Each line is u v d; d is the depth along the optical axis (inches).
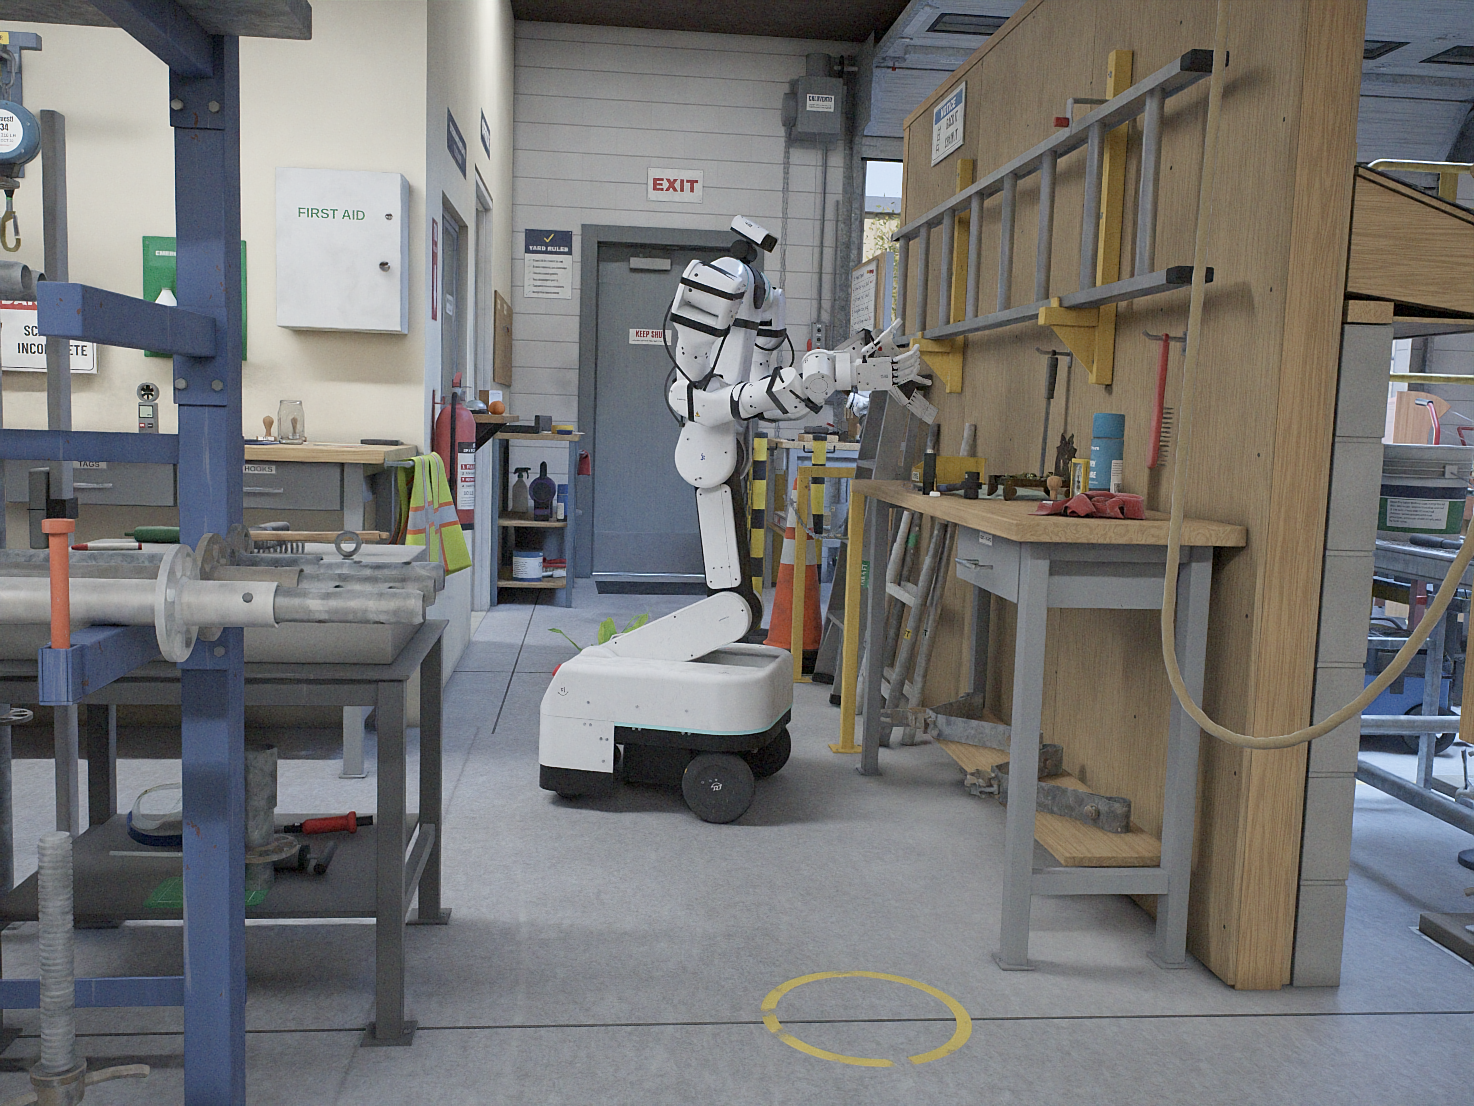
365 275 152.64
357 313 152.99
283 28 61.89
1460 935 103.12
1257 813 93.75
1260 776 93.47
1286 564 91.99
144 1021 84.86
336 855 92.65
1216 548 97.91
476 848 120.12
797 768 151.26
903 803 138.74
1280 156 90.00
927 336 165.10
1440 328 95.82
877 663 148.39
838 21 297.14
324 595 54.04
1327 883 95.49
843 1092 78.67
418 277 159.05
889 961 97.96
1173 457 105.54
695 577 326.78
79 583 53.03
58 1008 62.61
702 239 313.38
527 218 309.12
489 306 254.57
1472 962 101.36
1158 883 98.28
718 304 123.84
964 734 133.33
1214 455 98.56
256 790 84.29
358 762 141.71
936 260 181.59
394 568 64.11
